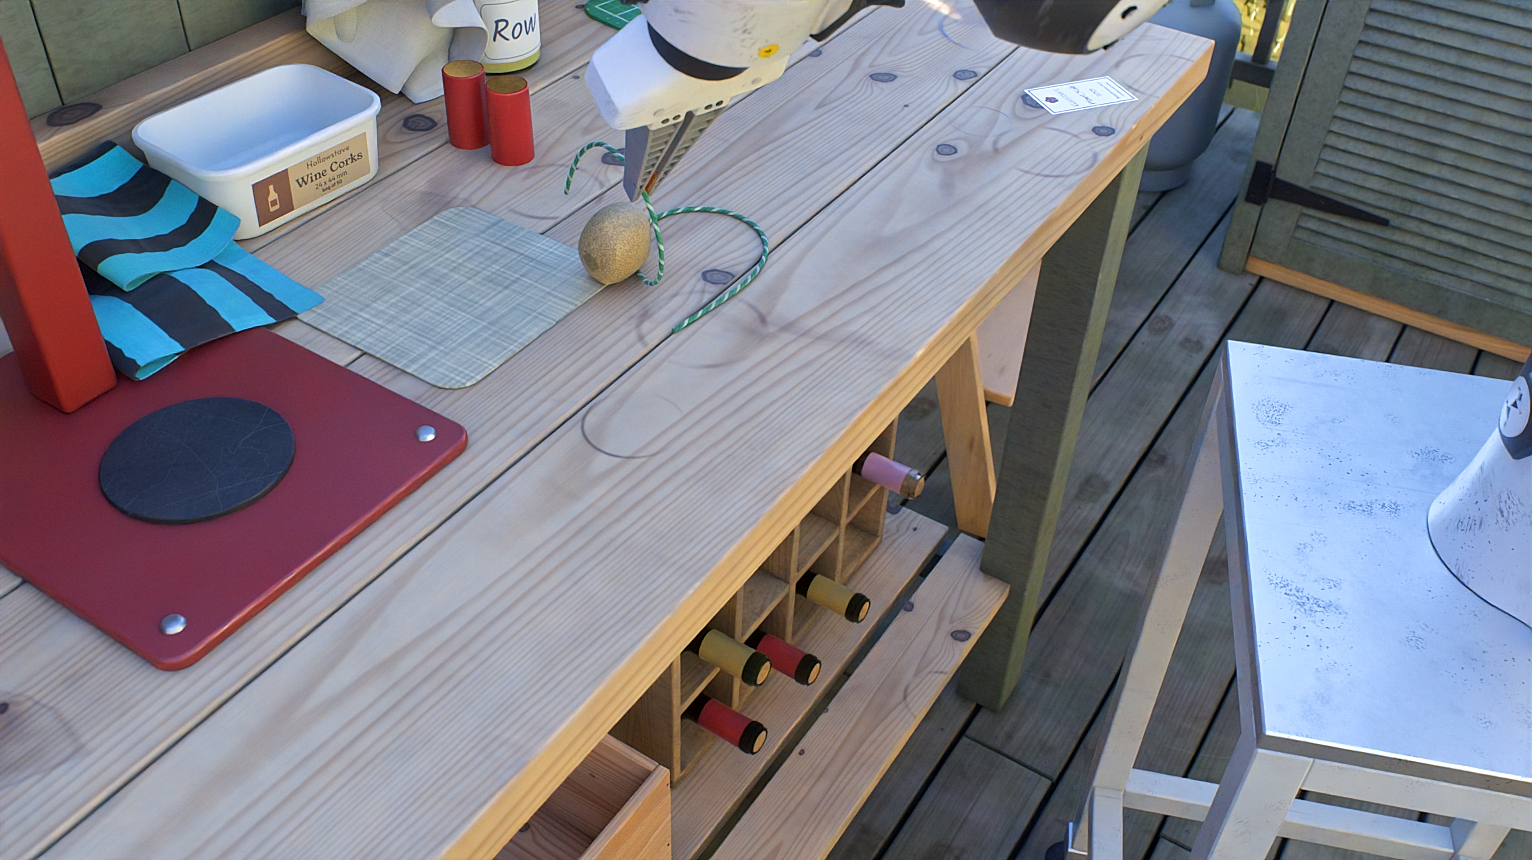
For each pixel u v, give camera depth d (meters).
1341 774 0.775
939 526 1.624
